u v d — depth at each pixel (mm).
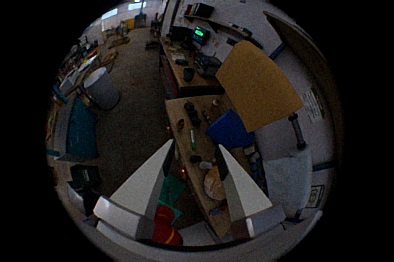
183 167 559
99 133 982
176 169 1265
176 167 1274
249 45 159
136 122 1280
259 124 236
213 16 408
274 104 171
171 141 74
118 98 1222
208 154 554
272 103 176
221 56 726
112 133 1085
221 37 569
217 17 390
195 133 571
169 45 806
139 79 1531
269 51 298
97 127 985
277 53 236
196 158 416
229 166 53
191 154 523
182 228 929
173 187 1152
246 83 230
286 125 417
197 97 670
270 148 585
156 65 1802
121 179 939
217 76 334
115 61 1471
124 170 1004
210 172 473
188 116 594
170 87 918
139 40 2179
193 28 805
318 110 146
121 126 1173
